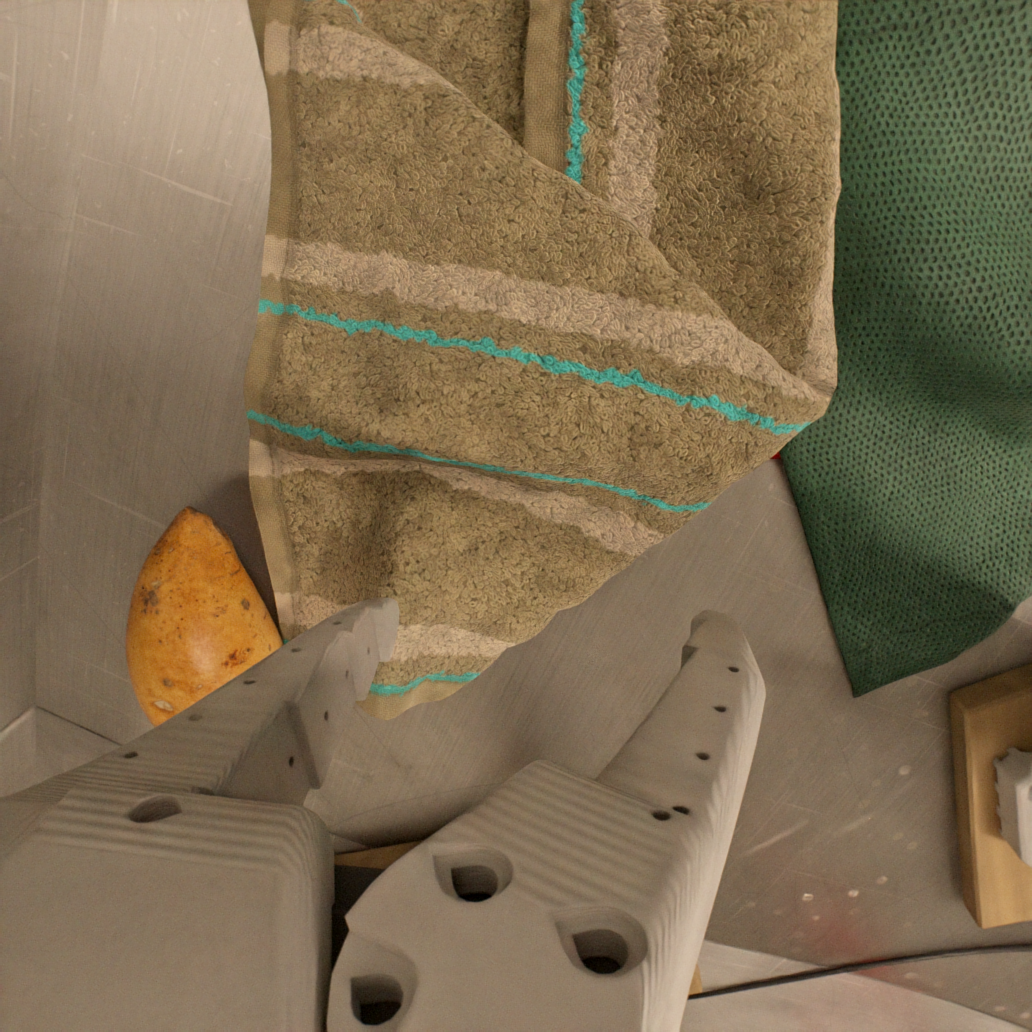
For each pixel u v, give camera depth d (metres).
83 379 0.196
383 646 0.111
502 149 0.141
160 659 0.176
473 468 0.181
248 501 0.208
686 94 0.139
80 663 0.242
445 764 0.245
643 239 0.147
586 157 0.152
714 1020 0.312
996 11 0.125
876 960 0.285
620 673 0.223
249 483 0.206
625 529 0.186
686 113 0.142
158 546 0.185
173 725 0.073
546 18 0.139
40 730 0.260
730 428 0.159
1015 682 0.206
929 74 0.133
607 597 0.212
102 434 0.203
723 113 0.139
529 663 0.224
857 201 0.147
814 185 0.139
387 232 0.162
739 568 0.205
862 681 0.215
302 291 0.175
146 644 0.176
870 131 0.141
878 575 0.200
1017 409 0.161
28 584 0.223
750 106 0.136
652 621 0.215
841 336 0.168
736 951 0.286
